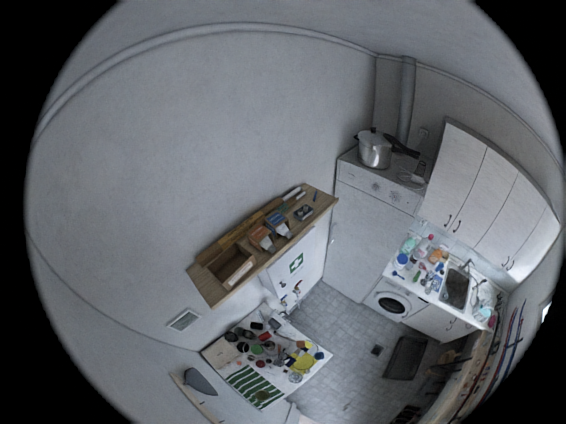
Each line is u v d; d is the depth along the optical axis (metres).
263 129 0.634
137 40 0.123
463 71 0.379
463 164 0.717
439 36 0.179
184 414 0.167
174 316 0.630
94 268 0.264
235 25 0.296
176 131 0.397
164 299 0.560
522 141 0.335
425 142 1.114
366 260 1.445
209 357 0.831
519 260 0.429
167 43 0.216
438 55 0.365
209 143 0.500
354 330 1.742
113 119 0.222
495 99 0.403
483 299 0.795
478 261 1.069
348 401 0.995
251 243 0.699
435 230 1.408
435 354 1.156
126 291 0.392
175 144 0.414
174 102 0.347
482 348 0.452
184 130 0.415
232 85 0.451
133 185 0.352
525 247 0.371
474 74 0.308
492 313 0.623
